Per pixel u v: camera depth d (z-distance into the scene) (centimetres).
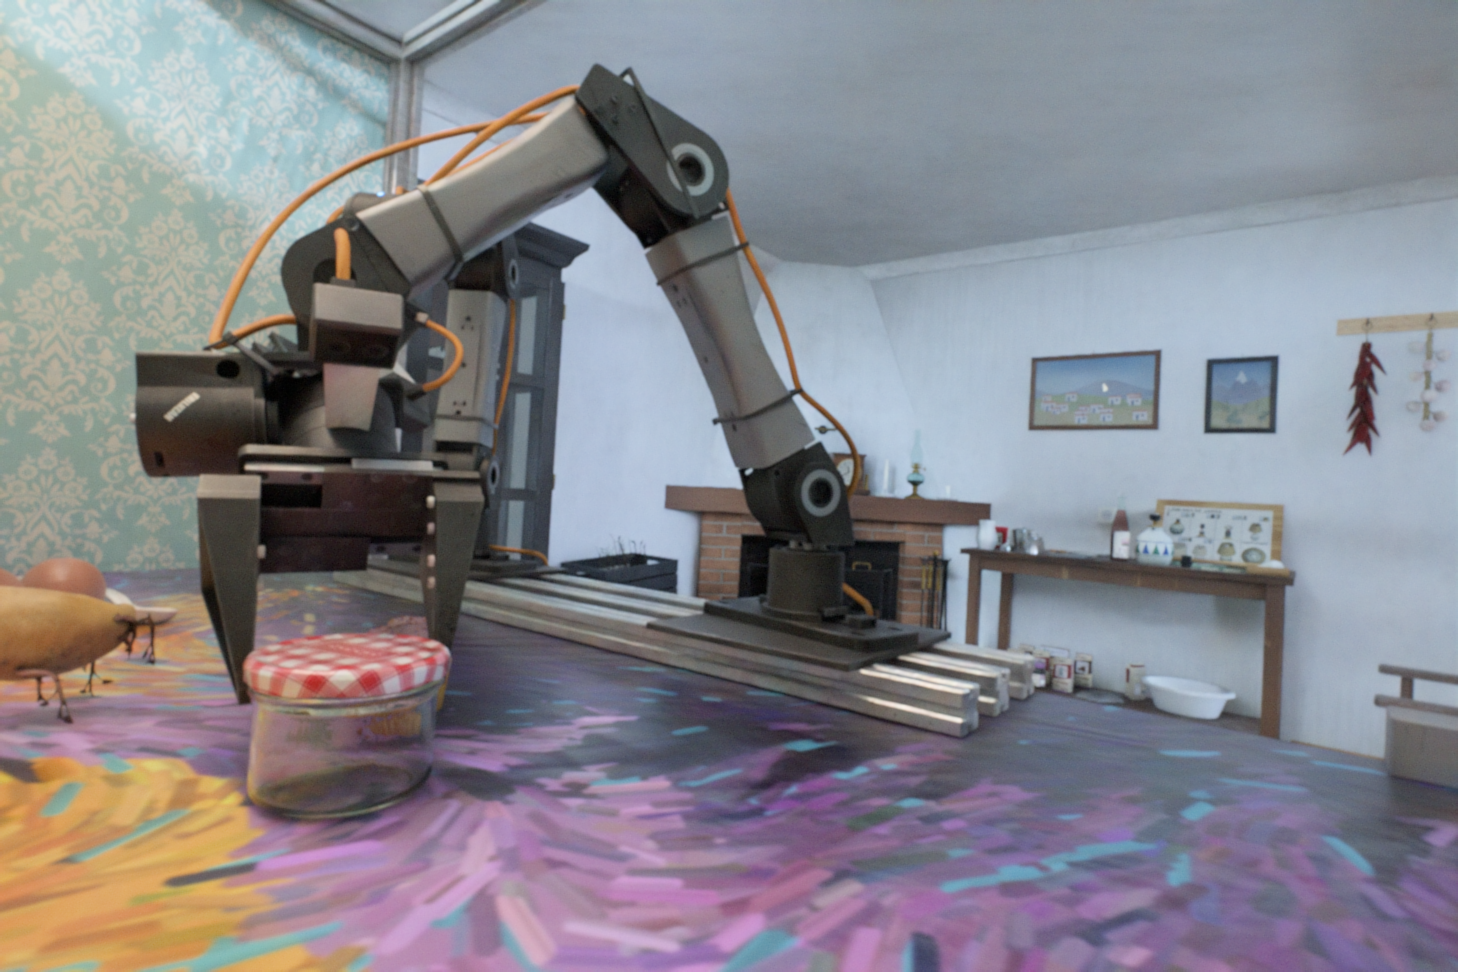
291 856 28.6
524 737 43.2
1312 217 344.1
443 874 27.9
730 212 58.1
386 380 49.6
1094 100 271.9
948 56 250.5
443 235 47.8
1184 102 270.1
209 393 42.5
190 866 27.5
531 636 71.2
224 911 24.8
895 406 459.5
